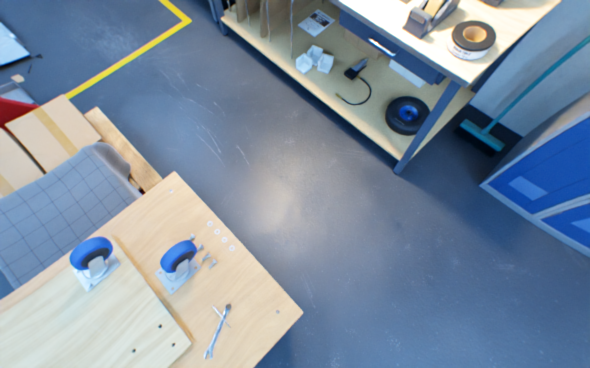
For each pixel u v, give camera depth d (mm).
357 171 2031
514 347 1627
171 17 2635
